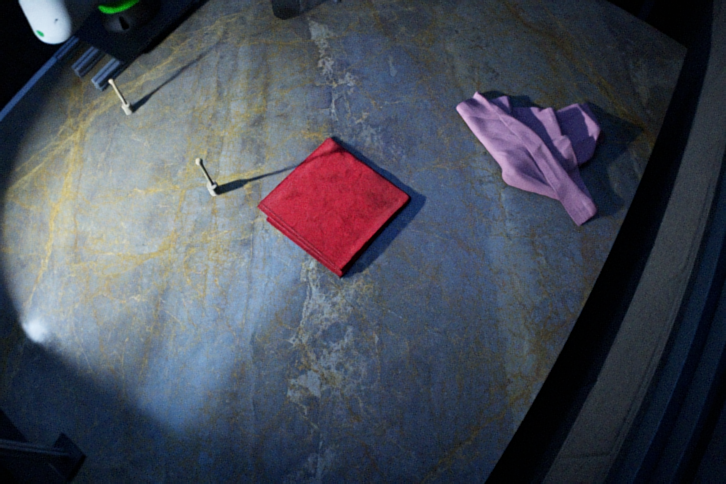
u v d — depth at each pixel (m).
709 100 0.976
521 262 0.900
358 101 1.035
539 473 0.826
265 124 1.017
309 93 1.045
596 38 1.112
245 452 0.782
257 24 1.129
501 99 1.020
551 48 1.095
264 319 0.867
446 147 0.991
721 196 0.708
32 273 0.902
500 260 0.902
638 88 1.055
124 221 0.941
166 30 1.135
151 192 0.964
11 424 1.592
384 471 0.770
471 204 0.944
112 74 1.069
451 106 1.029
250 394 0.819
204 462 0.775
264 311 0.872
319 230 0.917
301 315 0.869
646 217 1.104
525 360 0.833
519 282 0.886
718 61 1.019
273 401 0.814
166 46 1.113
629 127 1.012
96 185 0.973
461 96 1.039
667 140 1.265
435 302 0.875
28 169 0.995
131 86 1.070
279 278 0.894
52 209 0.955
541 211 0.937
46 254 0.917
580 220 0.926
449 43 1.097
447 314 0.866
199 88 1.059
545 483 0.773
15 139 1.029
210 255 0.912
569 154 0.950
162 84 1.068
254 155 0.990
